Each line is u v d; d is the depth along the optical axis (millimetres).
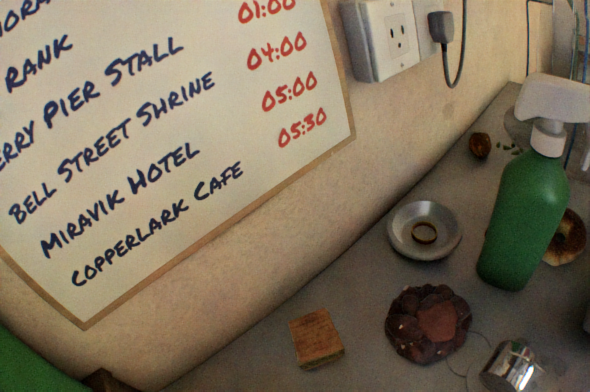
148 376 272
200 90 186
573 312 198
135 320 237
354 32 242
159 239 211
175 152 194
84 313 187
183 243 226
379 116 334
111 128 159
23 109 115
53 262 159
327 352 261
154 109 172
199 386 287
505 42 561
